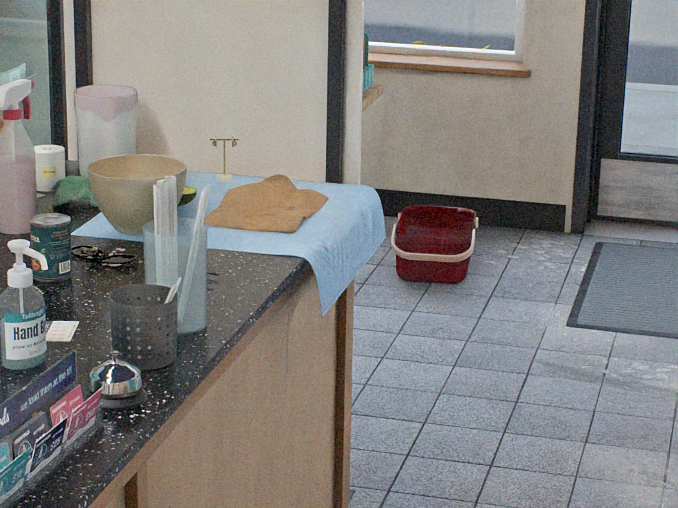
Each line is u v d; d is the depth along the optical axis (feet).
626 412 13.828
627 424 13.584
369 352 15.058
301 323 10.081
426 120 18.902
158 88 11.410
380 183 19.269
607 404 13.986
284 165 11.341
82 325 8.252
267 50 11.128
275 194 10.404
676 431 13.464
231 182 10.929
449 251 16.786
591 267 17.589
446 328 15.710
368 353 15.033
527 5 18.219
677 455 13.011
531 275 17.322
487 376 14.547
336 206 10.388
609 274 17.344
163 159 9.985
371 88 11.582
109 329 8.204
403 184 19.200
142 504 7.358
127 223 9.633
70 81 11.563
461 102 18.734
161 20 11.257
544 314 16.151
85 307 8.511
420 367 14.723
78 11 11.286
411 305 16.330
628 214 19.156
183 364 7.769
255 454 9.341
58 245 8.829
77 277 8.976
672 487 12.451
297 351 10.050
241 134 11.354
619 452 13.045
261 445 9.448
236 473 9.001
